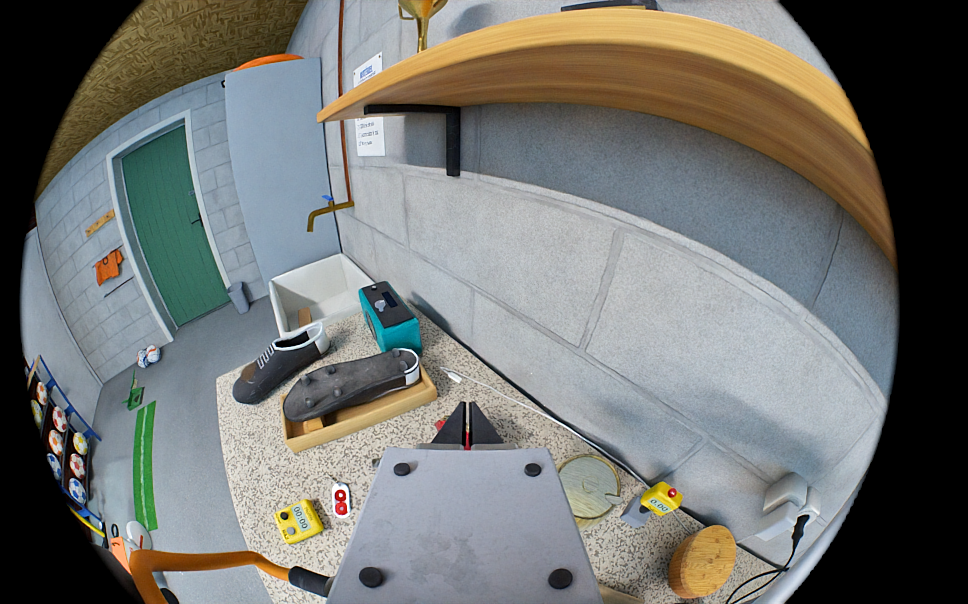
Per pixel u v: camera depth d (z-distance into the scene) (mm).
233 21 484
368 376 456
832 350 73
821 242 75
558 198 328
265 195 895
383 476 80
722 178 157
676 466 292
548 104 272
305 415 371
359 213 913
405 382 485
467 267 543
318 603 171
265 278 1057
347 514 305
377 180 708
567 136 276
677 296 246
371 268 1015
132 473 560
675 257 234
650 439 328
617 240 287
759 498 147
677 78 74
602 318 344
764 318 158
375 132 612
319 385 430
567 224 334
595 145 255
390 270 867
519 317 480
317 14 620
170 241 1574
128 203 1002
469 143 403
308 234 1121
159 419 1025
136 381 1189
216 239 1817
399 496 71
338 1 471
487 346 595
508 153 356
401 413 469
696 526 224
